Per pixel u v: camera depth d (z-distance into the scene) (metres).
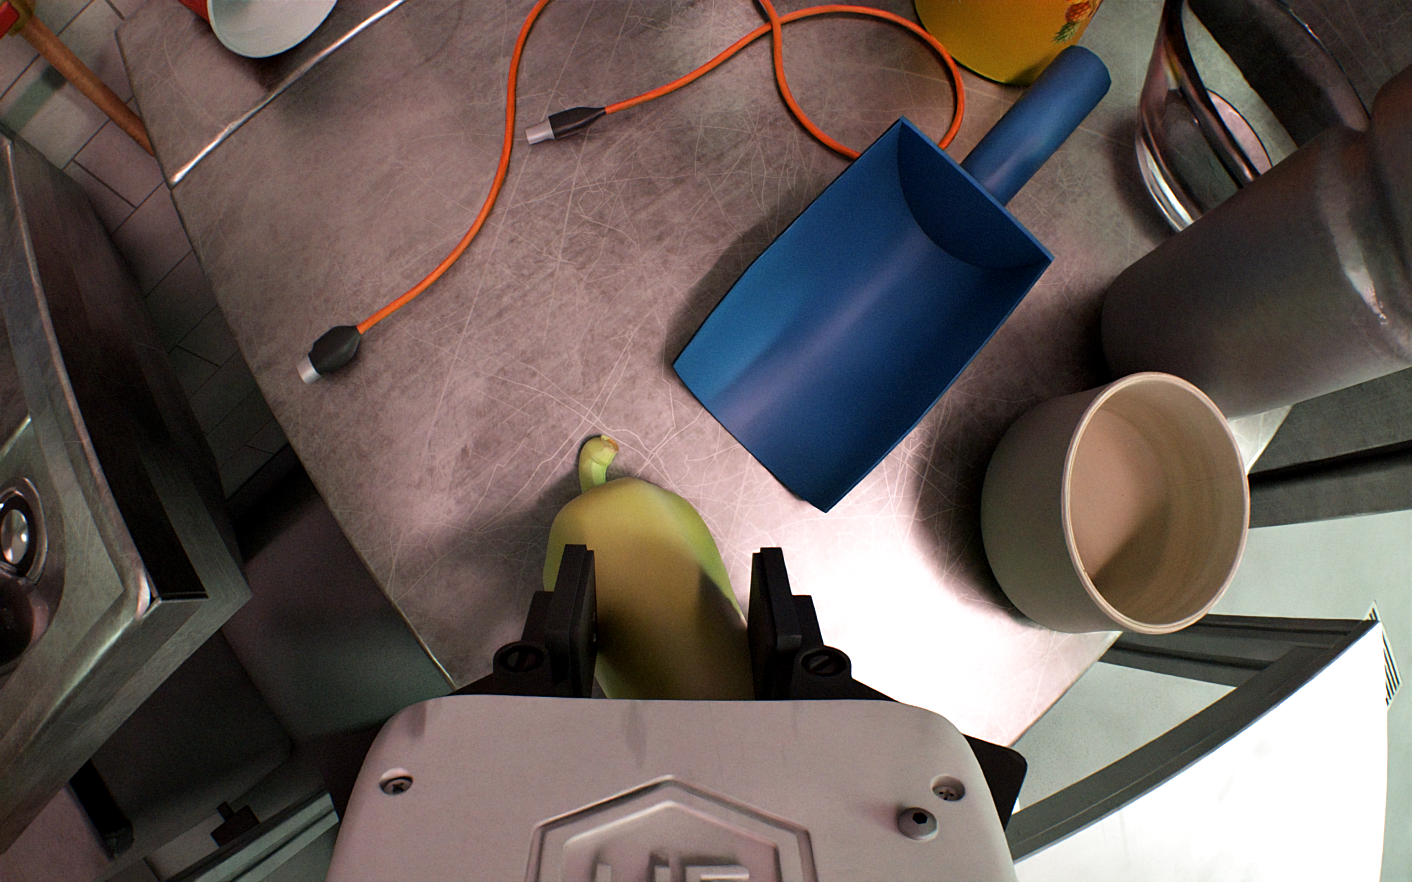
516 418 0.268
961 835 0.094
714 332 0.250
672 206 0.282
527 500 0.264
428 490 0.263
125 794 0.605
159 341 0.527
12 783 0.261
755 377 0.269
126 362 0.369
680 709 0.119
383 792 0.098
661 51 0.293
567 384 0.271
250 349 0.267
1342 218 0.136
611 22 0.294
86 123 0.367
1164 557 0.248
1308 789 0.292
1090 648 0.266
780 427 0.270
